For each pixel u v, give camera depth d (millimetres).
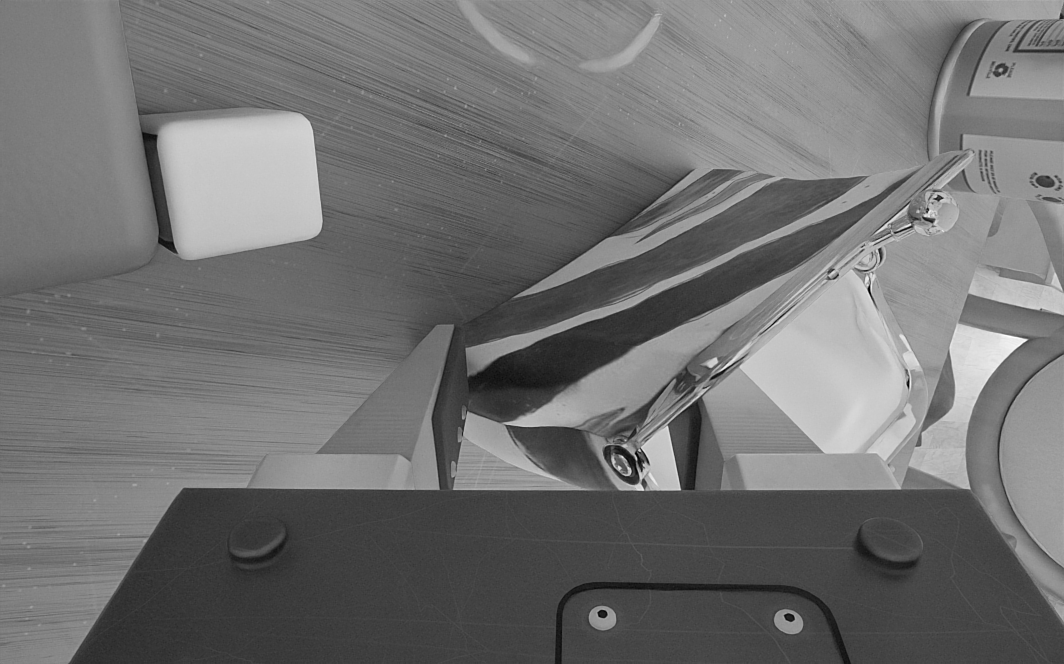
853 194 154
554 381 144
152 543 79
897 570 72
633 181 204
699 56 207
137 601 72
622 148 198
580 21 178
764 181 188
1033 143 277
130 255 105
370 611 70
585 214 196
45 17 91
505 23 166
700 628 67
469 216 173
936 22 287
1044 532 987
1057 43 272
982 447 1046
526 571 74
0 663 134
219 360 145
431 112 160
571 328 152
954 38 300
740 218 172
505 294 186
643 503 82
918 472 1084
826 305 192
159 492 144
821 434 172
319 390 161
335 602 72
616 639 67
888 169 292
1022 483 1004
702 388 113
